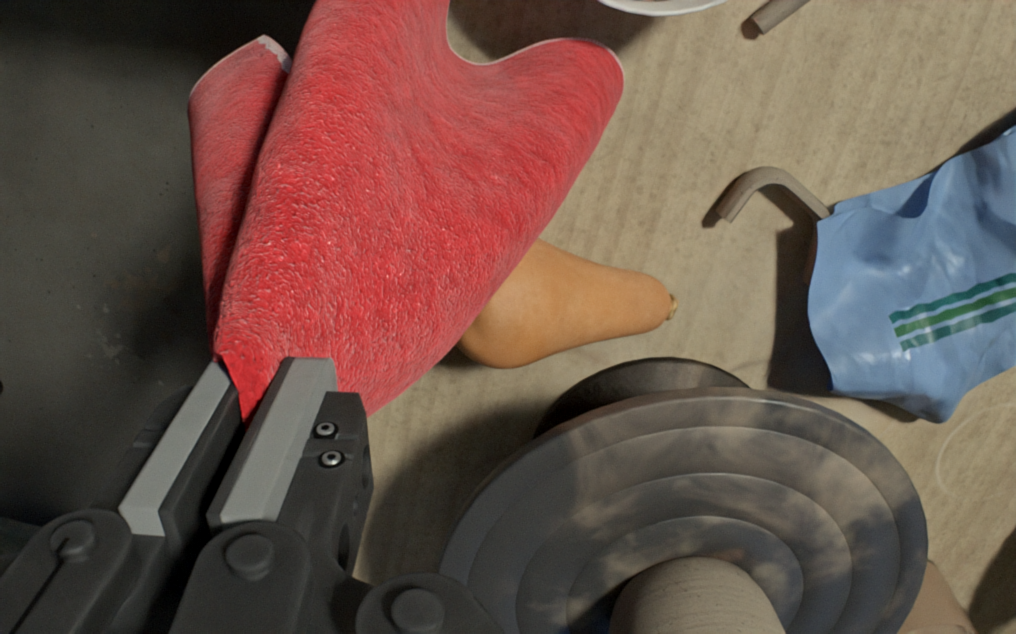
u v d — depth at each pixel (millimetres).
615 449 319
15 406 1481
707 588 320
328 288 129
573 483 327
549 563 349
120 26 1135
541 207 219
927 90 357
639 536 341
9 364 1433
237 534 78
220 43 1149
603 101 289
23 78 1171
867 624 369
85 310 1373
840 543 343
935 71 352
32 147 1227
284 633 67
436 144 197
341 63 170
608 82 302
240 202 172
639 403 311
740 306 415
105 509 80
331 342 129
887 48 348
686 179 382
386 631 68
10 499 1603
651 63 356
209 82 248
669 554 346
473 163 204
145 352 1413
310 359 111
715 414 310
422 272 162
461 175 195
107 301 1363
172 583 85
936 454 460
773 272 405
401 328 152
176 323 1382
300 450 97
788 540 342
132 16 1128
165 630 83
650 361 424
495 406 447
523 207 209
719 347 427
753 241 397
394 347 149
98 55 1156
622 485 327
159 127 1212
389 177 162
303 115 153
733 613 307
